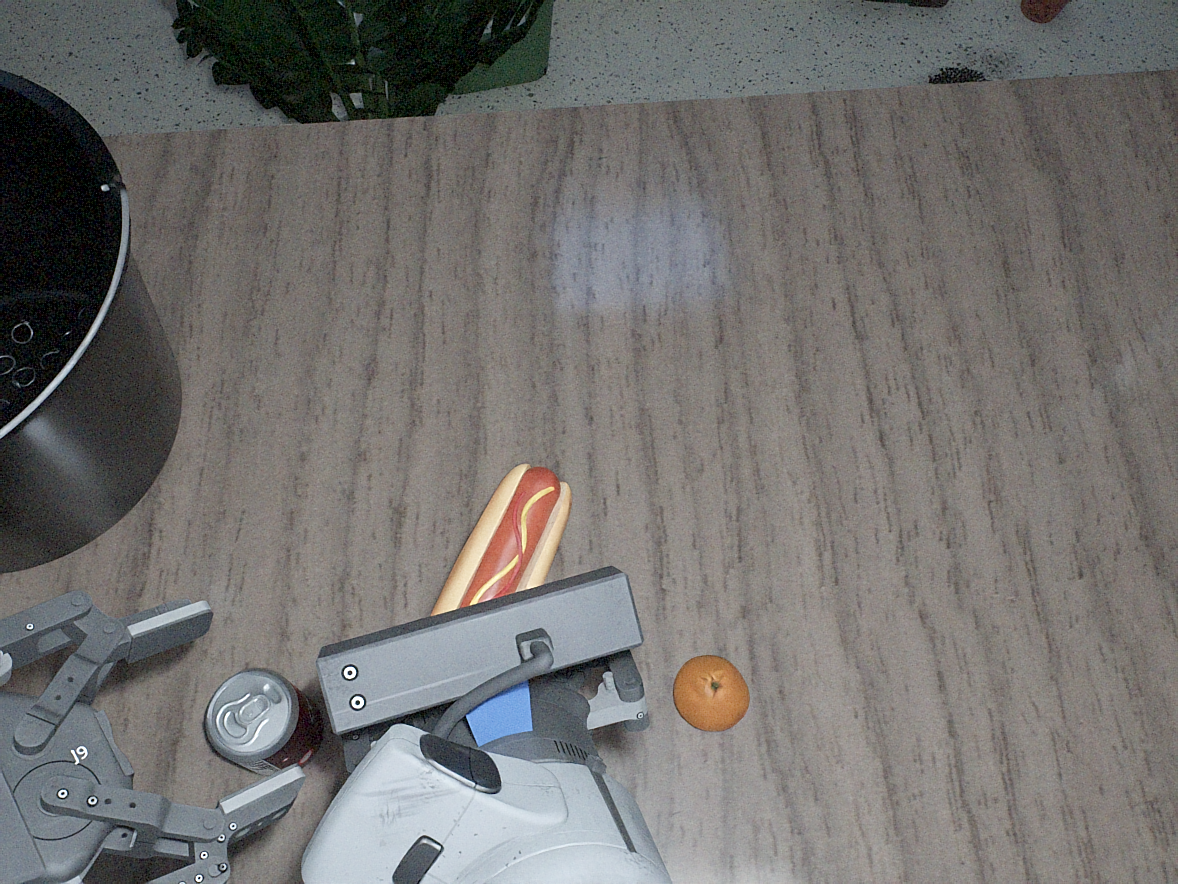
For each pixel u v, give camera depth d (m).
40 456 0.749
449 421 0.965
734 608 0.892
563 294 1.023
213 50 1.475
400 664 0.405
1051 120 1.116
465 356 0.993
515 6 1.400
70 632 0.469
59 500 0.812
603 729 0.849
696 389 0.980
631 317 1.012
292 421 0.964
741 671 0.869
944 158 1.095
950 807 0.825
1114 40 2.207
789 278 1.032
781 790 0.830
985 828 0.819
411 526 0.922
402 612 0.889
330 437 0.958
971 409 0.972
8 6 2.235
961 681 0.867
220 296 1.020
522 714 0.425
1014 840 0.815
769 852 0.811
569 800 0.383
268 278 1.029
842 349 0.998
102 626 0.462
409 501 0.932
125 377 0.804
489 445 0.955
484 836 0.365
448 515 0.926
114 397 0.796
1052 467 0.948
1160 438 0.960
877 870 0.806
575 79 2.156
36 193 0.902
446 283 1.028
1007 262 1.040
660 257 1.041
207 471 0.943
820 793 0.829
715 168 1.088
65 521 0.844
